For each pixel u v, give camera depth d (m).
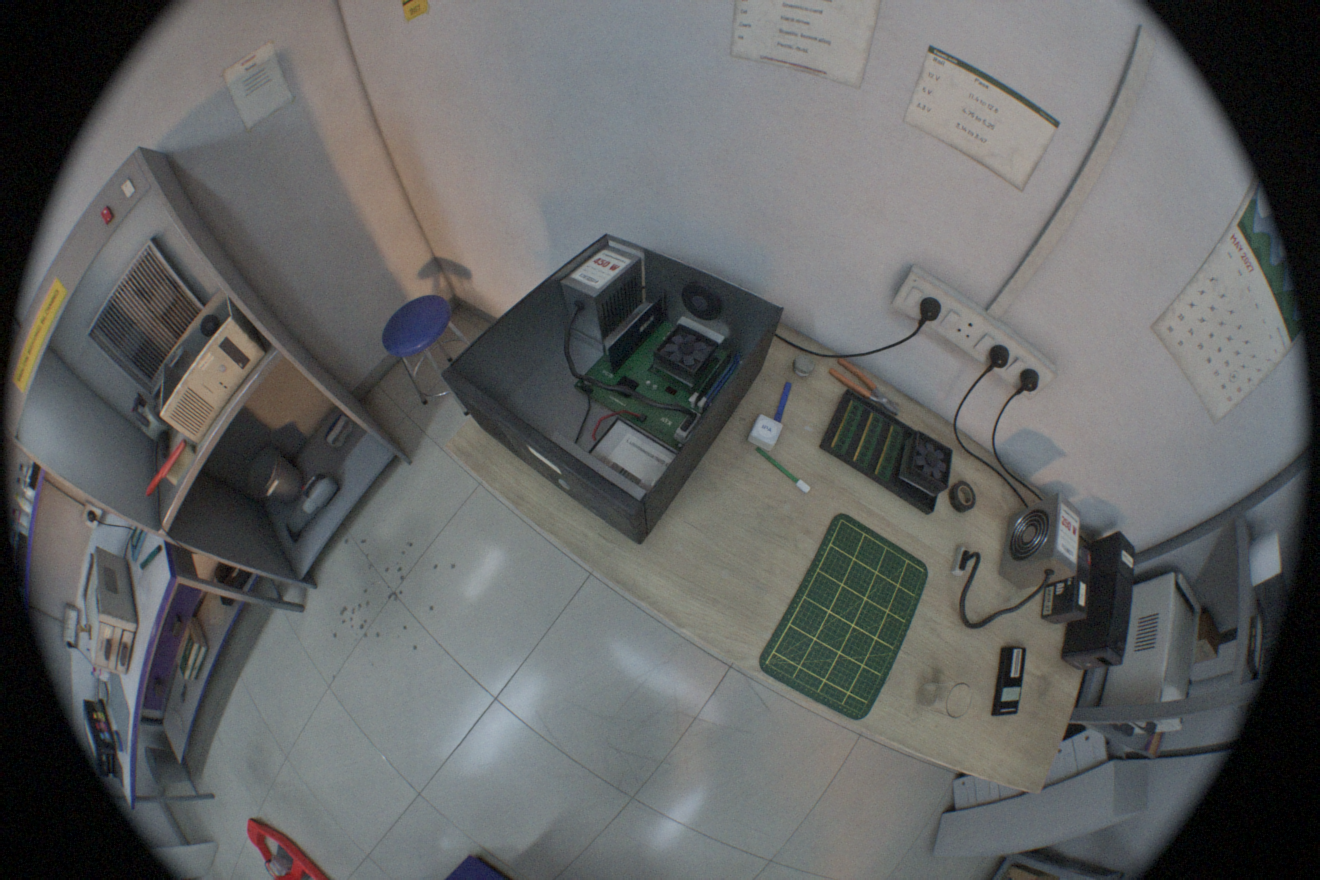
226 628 0.907
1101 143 0.150
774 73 0.394
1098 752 0.333
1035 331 0.427
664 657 1.183
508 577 1.303
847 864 0.728
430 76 0.666
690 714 1.088
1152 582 0.361
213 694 0.811
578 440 0.667
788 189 0.554
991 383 0.560
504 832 0.830
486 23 0.475
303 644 1.085
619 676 1.151
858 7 0.239
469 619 1.222
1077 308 0.341
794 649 0.505
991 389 0.568
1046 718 0.372
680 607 0.542
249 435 1.097
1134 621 0.371
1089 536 0.546
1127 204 0.174
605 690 1.126
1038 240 0.325
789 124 0.455
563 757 1.003
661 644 1.204
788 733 1.039
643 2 0.363
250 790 0.597
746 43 0.369
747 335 0.688
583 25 0.436
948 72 0.246
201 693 0.692
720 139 0.543
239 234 0.714
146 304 0.441
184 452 0.558
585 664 1.167
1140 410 0.317
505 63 0.569
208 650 0.822
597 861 0.796
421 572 1.293
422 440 1.565
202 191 0.474
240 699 0.861
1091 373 0.378
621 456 0.625
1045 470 0.573
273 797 0.637
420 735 0.988
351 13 0.457
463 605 1.245
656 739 1.045
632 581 0.561
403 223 1.372
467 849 0.766
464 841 0.784
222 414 0.651
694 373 0.658
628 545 0.587
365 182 1.084
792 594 0.548
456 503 1.432
